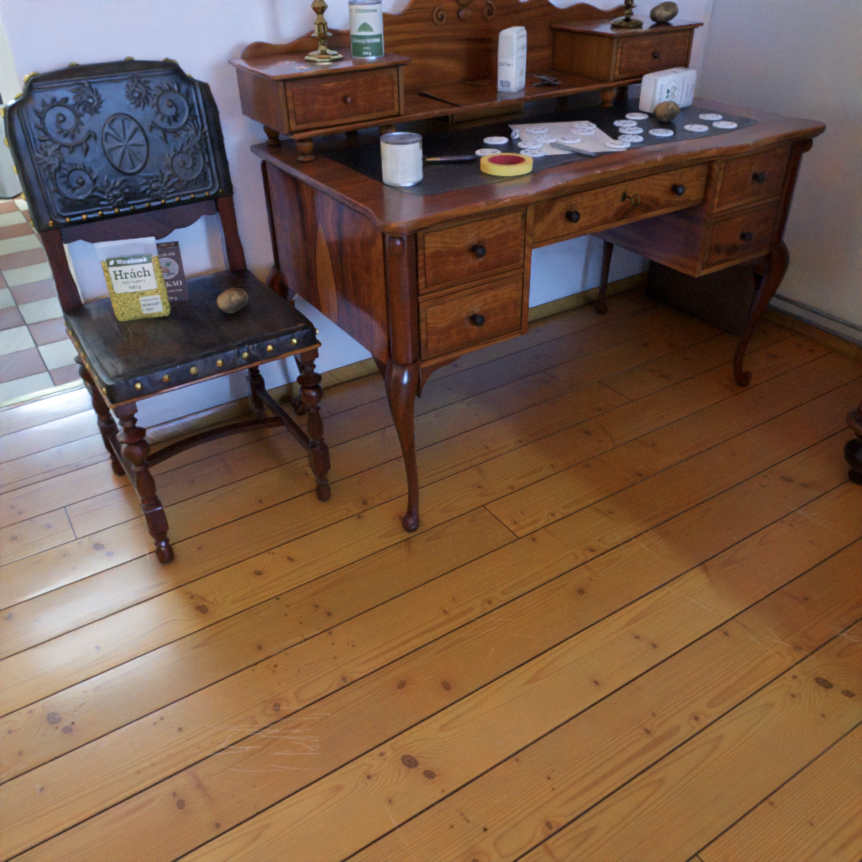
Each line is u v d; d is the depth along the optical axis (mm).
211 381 2210
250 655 1551
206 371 1591
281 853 1225
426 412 2284
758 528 1834
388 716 1428
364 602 1664
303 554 1791
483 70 2125
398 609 1645
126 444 1590
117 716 1439
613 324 2735
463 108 1852
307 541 1828
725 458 2066
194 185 1812
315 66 1661
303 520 1891
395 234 1414
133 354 1582
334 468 2064
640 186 1764
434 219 1432
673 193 1834
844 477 1989
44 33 1628
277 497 1967
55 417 2301
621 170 1668
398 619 1622
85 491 2003
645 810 1271
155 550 1812
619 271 2929
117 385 1503
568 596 1666
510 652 1545
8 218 3826
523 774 1328
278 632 1599
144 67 1668
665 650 1541
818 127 1920
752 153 1895
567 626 1597
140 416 2140
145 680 1506
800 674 1486
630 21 2067
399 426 1663
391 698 1460
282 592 1693
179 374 1560
